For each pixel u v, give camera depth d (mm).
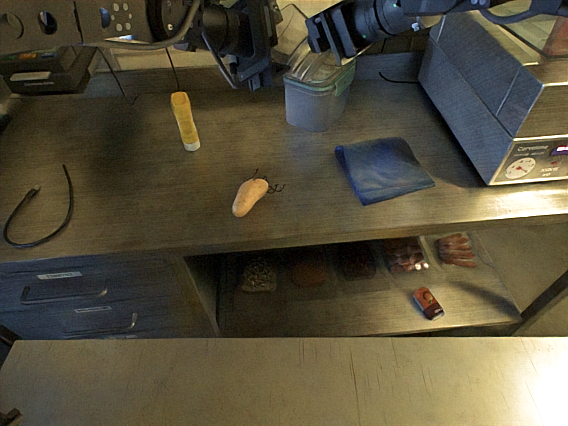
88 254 743
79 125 1041
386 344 572
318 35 469
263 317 1353
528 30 934
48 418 517
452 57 914
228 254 1545
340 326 1323
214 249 766
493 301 1374
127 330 1034
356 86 1143
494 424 498
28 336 1003
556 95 645
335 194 835
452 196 822
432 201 813
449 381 535
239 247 769
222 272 1521
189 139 904
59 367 563
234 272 1485
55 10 272
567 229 1858
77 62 862
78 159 941
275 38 504
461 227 789
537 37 906
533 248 1786
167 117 1057
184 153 947
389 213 793
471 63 834
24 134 1018
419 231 786
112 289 859
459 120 905
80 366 563
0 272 757
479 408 511
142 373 553
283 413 512
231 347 575
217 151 949
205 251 769
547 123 692
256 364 557
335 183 859
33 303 790
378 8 421
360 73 1150
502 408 510
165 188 863
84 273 798
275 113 1057
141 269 807
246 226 779
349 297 1398
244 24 477
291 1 994
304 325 1329
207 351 572
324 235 765
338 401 521
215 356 567
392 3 407
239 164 913
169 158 935
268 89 1145
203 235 766
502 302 1370
